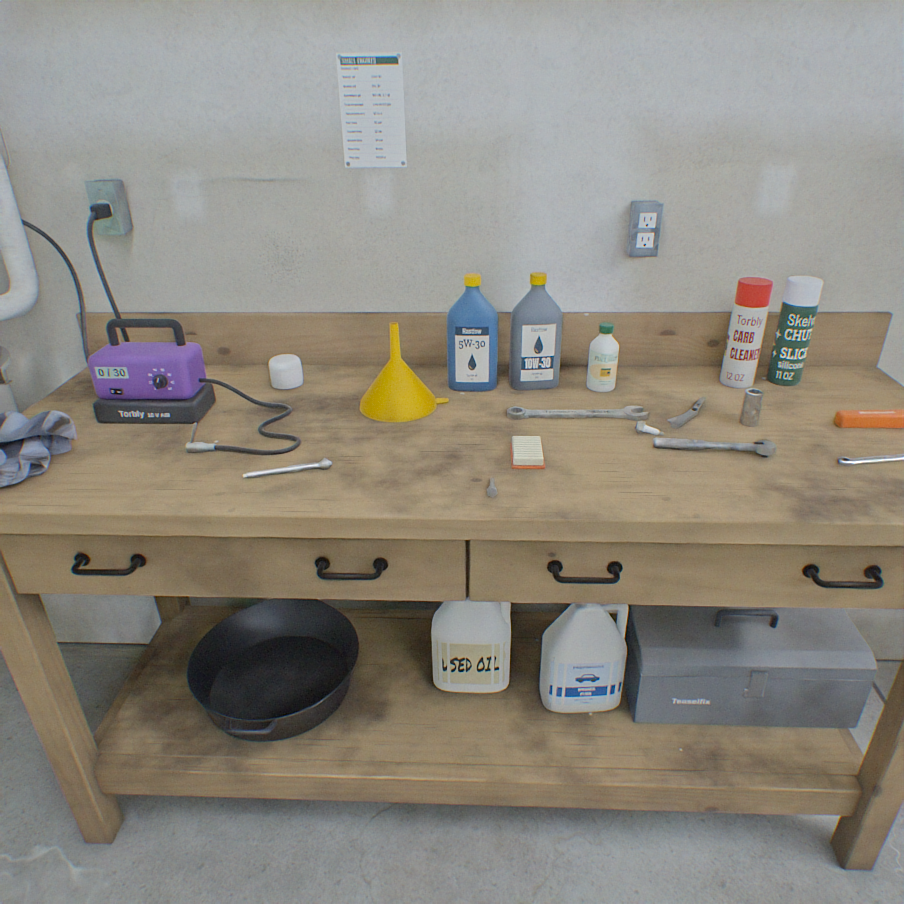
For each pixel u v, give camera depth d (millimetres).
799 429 1279
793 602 1144
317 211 1470
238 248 1514
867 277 1485
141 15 1314
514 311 1392
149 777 1458
